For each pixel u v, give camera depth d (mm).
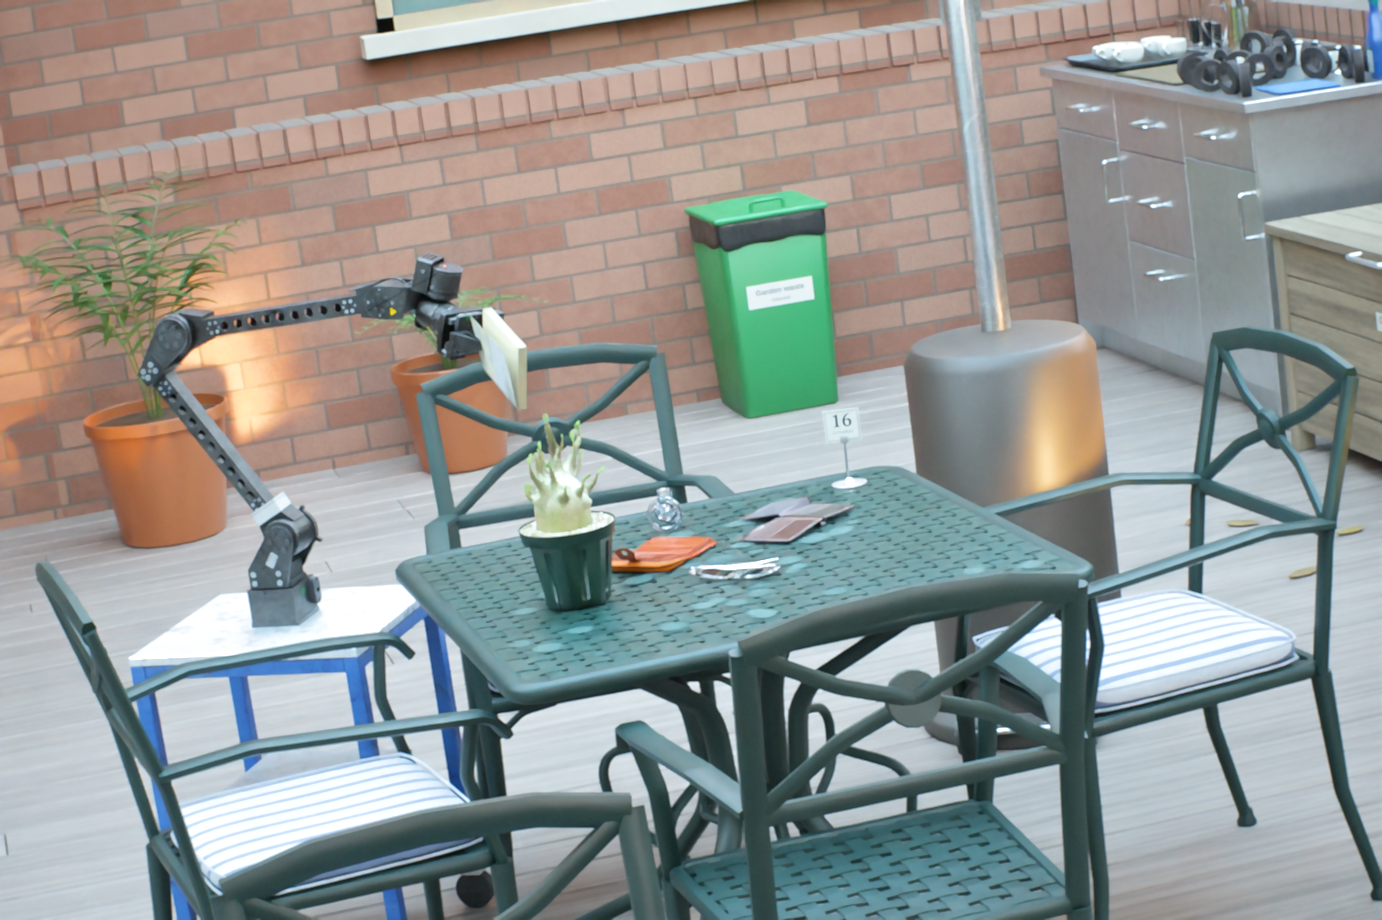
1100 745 6043
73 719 7181
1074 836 4094
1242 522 7503
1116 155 9212
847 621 3862
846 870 4349
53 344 9269
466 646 4632
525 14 9904
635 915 3315
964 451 6018
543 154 9533
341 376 9504
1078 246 9670
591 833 3314
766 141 9698
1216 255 8614
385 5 9828
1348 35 8775
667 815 4409
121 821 6382
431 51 9942
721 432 9310
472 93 9545
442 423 9182
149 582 8414
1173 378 9218
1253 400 5180
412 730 4492
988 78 9839
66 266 8471
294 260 9404
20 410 9280
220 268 9353
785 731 5015
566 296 9632
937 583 3886
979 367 5969
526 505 5810
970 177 6040
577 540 4679
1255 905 5128
